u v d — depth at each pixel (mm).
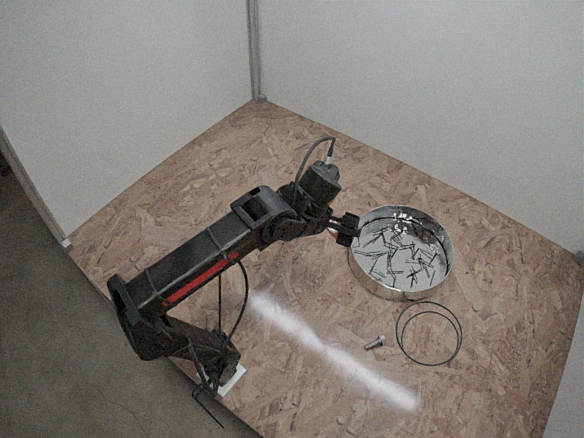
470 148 1111
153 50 1043
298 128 1432
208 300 972
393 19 999
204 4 1103
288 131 1420
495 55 880
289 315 950
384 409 795
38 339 1696
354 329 926
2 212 2255
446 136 1142
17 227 2173
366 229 1123
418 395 813
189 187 1230
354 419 781
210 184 1240
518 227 1136
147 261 1044
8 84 721
